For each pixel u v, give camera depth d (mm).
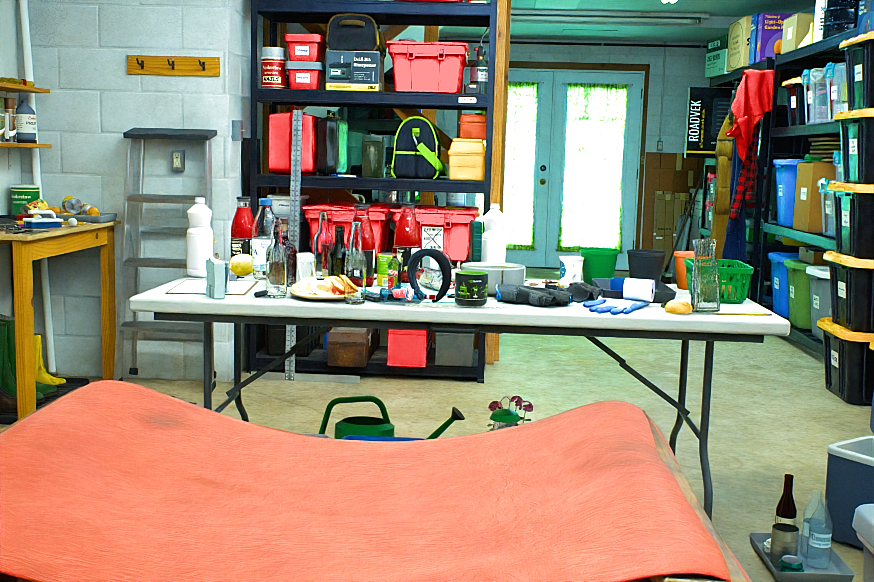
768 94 7244
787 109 7427
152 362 5075
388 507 1484
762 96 7249
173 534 1329
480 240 3353
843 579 2808
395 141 5120
